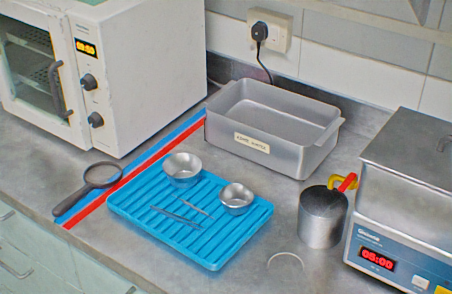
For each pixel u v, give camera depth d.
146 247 1.037
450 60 1.107
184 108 1.370
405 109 0.943
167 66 1.250
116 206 1.095
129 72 1.149
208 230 1.066
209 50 1.474
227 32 1.415
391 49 1.170
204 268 0.997
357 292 0.953
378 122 1.271
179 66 1.289
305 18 1.256
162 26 1.185
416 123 0.910
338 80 1.289
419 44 1.127
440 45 1.103
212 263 0.978
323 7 1.202
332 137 1.235
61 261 1.226
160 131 1.334
